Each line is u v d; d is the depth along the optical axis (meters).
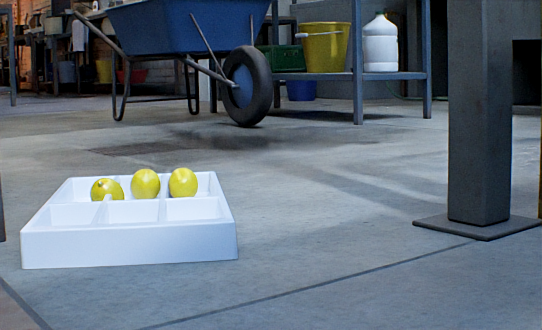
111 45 3.544
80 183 1.378
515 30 4.004
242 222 1.204
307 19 5.287
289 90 4.923
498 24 1.052
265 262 0.957
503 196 1.101
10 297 0.500
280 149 2.206
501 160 1.088
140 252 0.952
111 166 1.917
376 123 3.049
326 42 3.382
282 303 0.789
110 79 7.409
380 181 1.579
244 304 0.793
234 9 3.095
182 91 6.815
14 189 1.574
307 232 1.122
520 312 0.725
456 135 1.102
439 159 1.905
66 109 4.790
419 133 2.597
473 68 1.059
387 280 0.861
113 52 3.548
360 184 1.547
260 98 2.832
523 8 3.936
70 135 2.859
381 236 1.082
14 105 5.543
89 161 2.032
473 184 1.084
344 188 1.503
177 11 2.932
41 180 1.699
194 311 0.767
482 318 0.715
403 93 5.041
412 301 0.780
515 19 3.993
